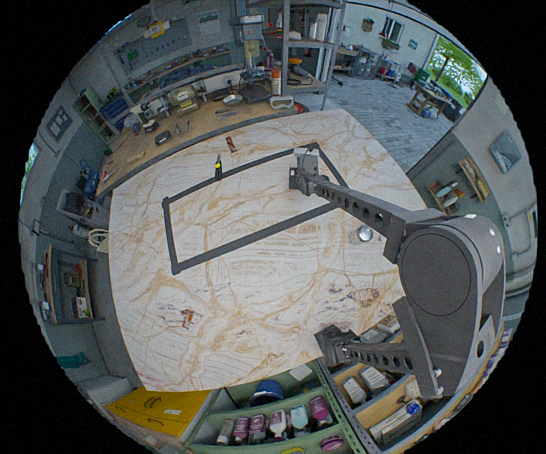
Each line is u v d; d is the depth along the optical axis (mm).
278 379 960
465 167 703
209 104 898
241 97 872
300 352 433
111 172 710
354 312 477
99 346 908
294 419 448
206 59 1747
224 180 657
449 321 50
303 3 420
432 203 1349
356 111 2309
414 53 2183
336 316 475
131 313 448
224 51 1717
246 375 399
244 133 767
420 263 81
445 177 1073
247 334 455
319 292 505
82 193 1466
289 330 461
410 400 301
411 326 81
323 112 853
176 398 619
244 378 394
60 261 799
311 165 452
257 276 524
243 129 780
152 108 835
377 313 471
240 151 717
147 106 626
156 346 411
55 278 535
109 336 1009
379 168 696
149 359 384
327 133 773
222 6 940
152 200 629
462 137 702
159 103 834
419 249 82
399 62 2754
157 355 397
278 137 752
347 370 684
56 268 592
